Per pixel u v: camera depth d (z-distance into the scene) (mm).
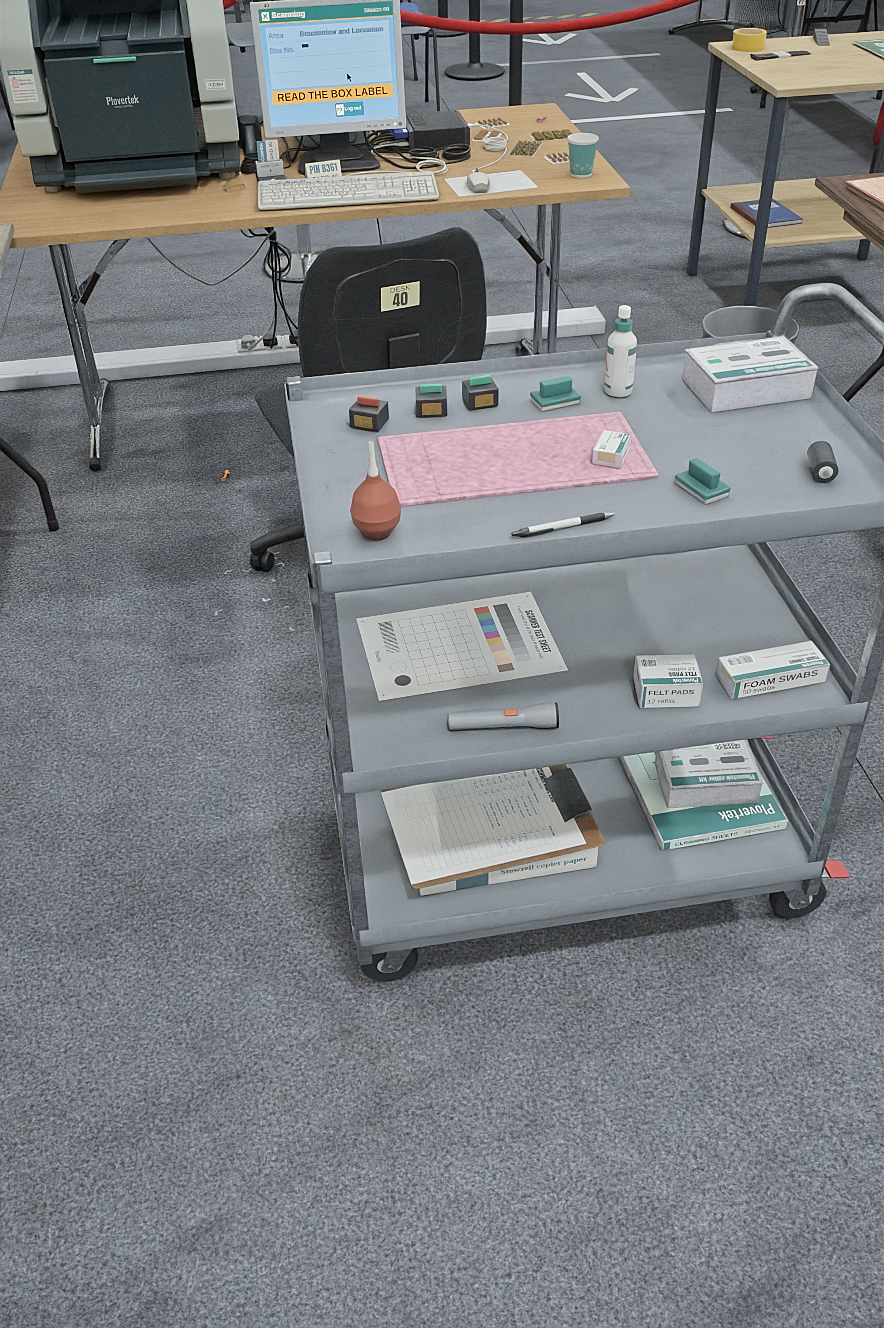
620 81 6507
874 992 2011
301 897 2196
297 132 3117
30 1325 1633
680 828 2010
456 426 1715
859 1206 1732
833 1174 1770
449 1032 1970
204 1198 1764
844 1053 1924
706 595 1969
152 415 3658
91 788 2426
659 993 2019
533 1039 1956
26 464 3038
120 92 2881
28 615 2883
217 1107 1876
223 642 2785
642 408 1744
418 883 1890
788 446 1649
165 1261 1695
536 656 1857
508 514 1532
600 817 2063
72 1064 1941
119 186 2983
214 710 2601
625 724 1733
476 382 1742
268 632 2810
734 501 1544
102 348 4036
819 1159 1788
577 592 1984
